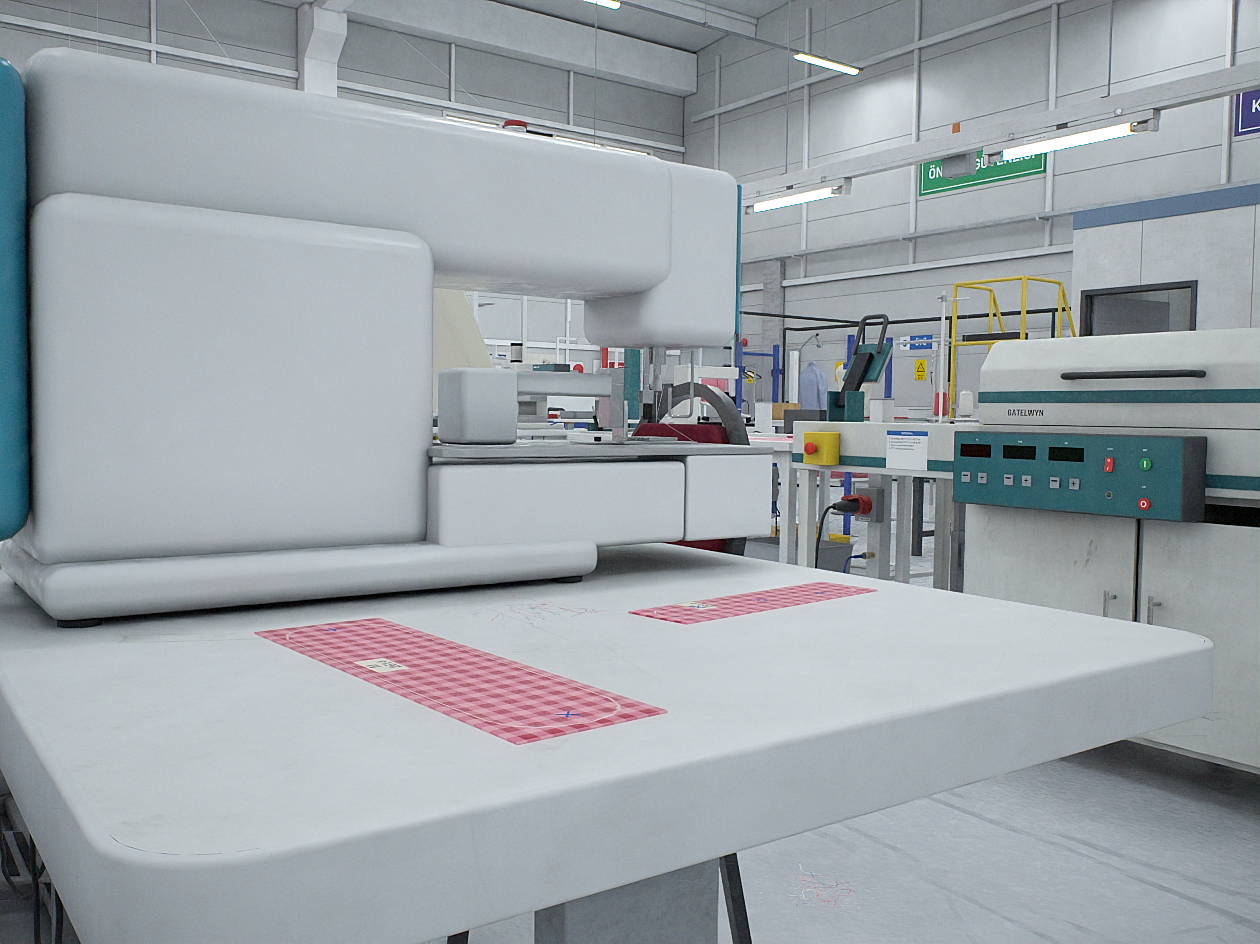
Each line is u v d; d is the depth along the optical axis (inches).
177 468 26.33
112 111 26.03
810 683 20.50
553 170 33.15
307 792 14.27
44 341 24.82
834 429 134.34
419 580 29.11
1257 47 485.24
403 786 14.55
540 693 19.22
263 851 12.35
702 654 22.86
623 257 34.79
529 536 31.20
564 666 21.59
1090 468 102.78
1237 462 95.87
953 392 330.10
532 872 14.34
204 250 26.45
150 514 26.02
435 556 29.36
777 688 20.08
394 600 28.85
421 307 29.85
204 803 13.82
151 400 25.92
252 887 12.23
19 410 24.88
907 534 164.13
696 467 34.64
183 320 26.25
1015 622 26.98
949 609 28.69
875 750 18.12
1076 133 143.94
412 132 30.48
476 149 31.62
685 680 20.59
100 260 25.14
